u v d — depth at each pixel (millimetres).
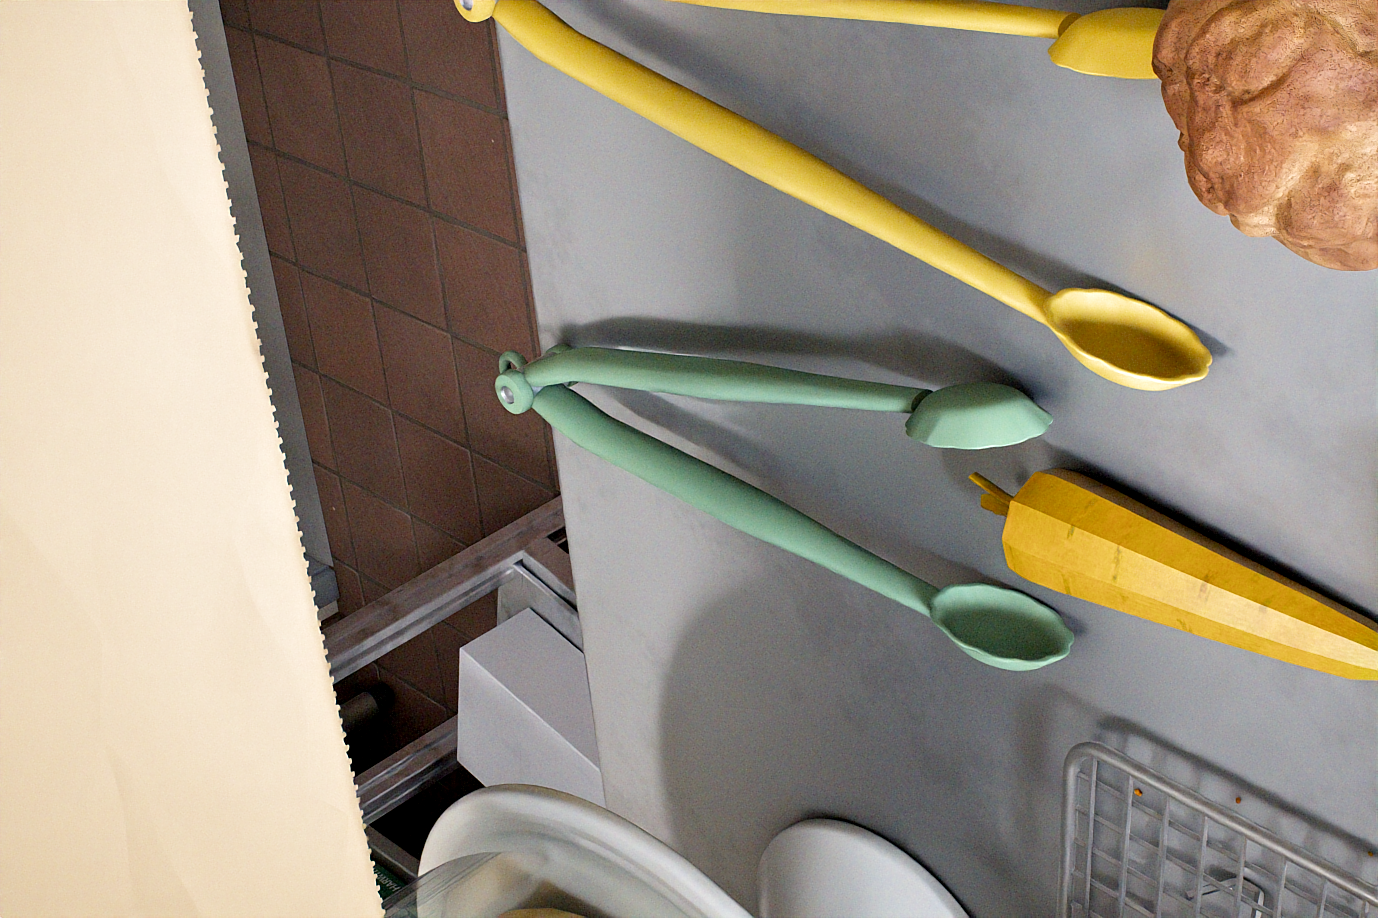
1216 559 595
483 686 2399
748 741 832
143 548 366
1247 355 575
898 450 696
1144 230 583
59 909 383
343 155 2638
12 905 378
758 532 725
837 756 793
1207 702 641
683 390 721
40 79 324
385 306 2716
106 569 363
